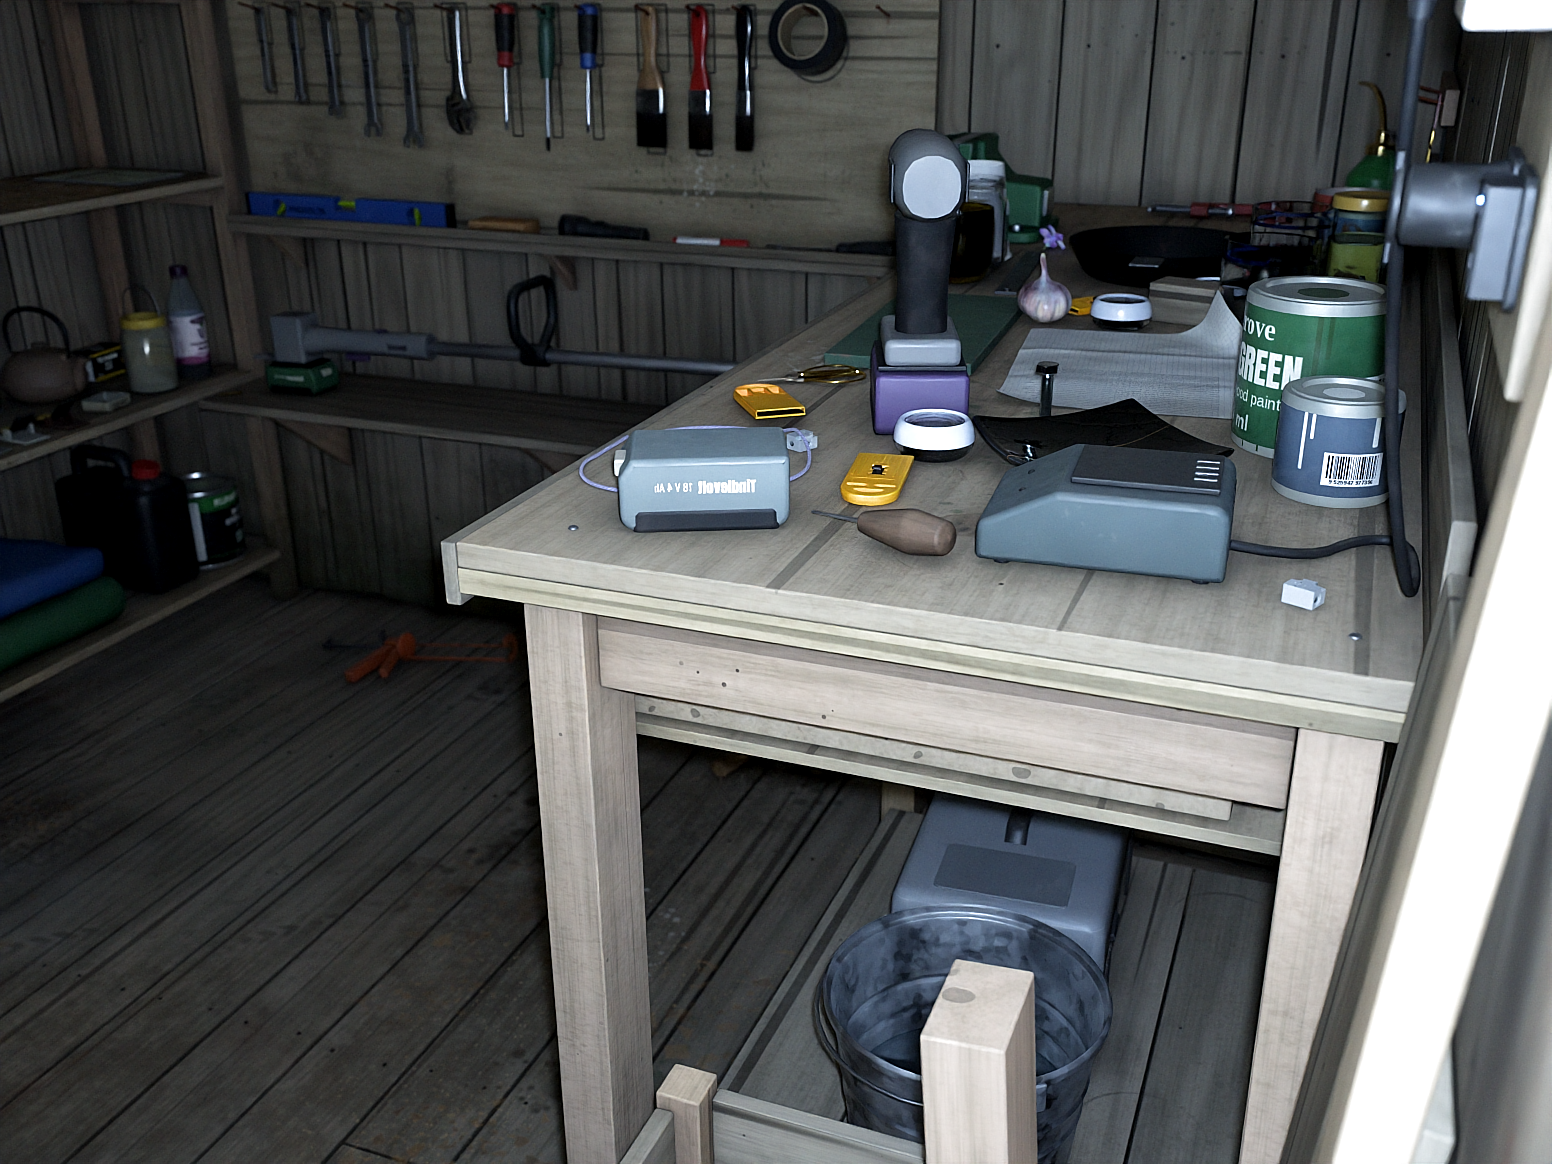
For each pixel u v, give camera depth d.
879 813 2.354
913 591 0.883
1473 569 0.780
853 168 2.417
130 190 2.640
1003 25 2.272
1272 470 1.050
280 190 2.846
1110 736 0.876
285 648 2.943
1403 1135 0.462
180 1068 1.824
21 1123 1.741
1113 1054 1.474
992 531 0.910
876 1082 1.168
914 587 0.889
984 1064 0.756
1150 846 2.261
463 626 3.035
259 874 2.210
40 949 2.048
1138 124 2.250
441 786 2.440
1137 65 2.221
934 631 0.858
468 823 2.336
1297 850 0.840
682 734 1.063
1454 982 0.438
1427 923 0.434
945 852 1.481
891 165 1.083
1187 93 2.210
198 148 2.905
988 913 1.333
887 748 1.011
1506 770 0.409
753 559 0.933
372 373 2.947
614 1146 1.139
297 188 2.830
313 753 2.548
